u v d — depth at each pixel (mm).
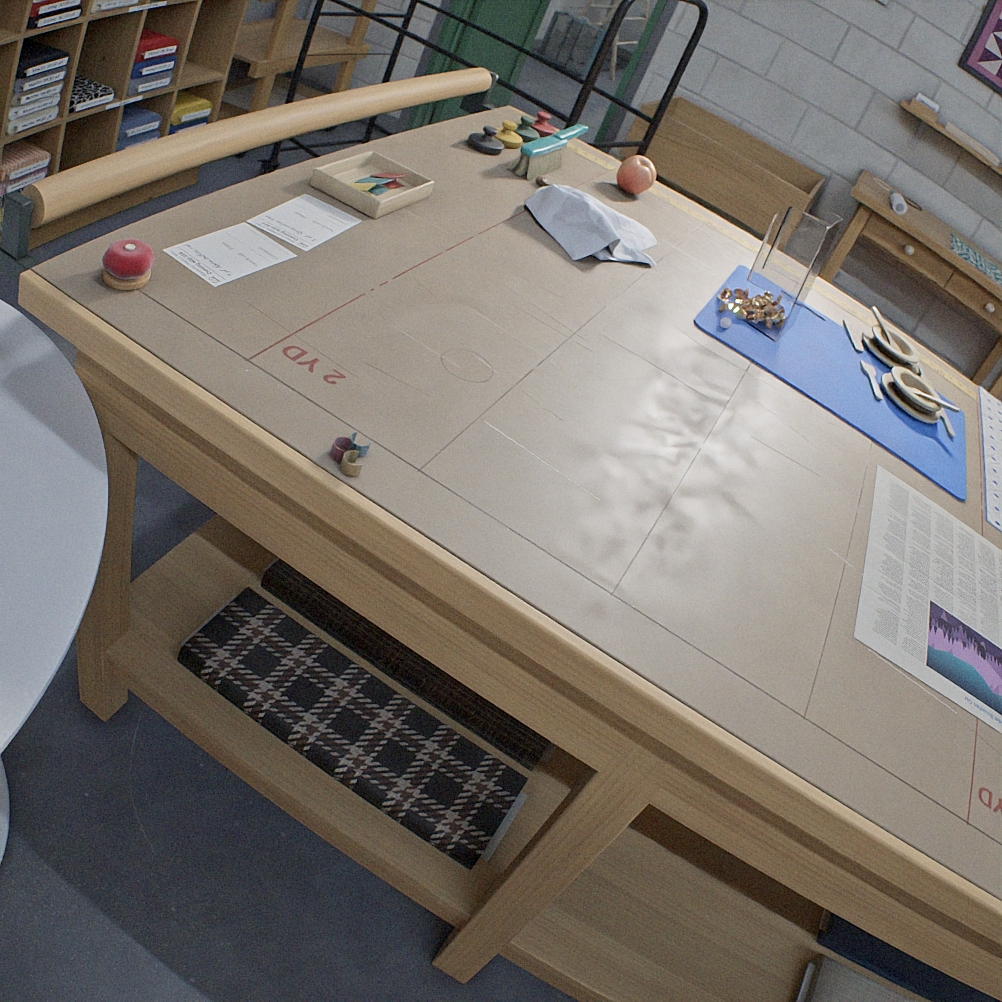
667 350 1278
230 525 1653
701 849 1517
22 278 892
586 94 2260
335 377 956
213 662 1377
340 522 853
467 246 1289
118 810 1396
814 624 956
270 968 1309
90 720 1491
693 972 1332
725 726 803
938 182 2970
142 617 1437
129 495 1189
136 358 867
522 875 1141
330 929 1400
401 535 828
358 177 1328
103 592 1261
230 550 1611
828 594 1005
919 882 771
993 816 841
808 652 919
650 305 1367
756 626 917
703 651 862
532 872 1127
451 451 937
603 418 1086
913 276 3219
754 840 919
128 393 991
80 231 2535
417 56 3608
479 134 1621
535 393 1071
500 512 898
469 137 1601
